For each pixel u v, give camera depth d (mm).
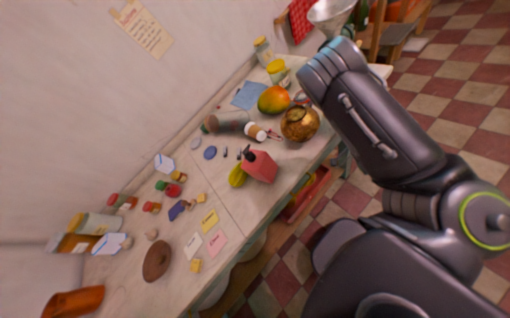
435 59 1361
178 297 528
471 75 1181
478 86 1127
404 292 146
